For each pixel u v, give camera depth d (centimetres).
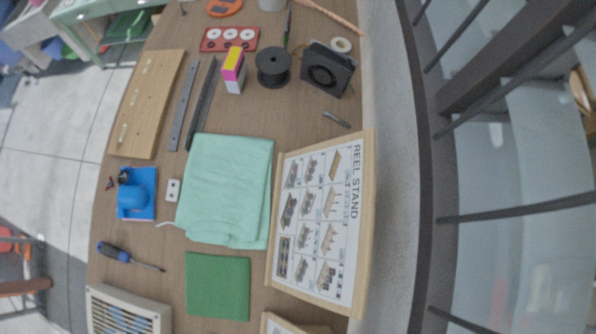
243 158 53.2
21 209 115.7
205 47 60.6
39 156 128.7
